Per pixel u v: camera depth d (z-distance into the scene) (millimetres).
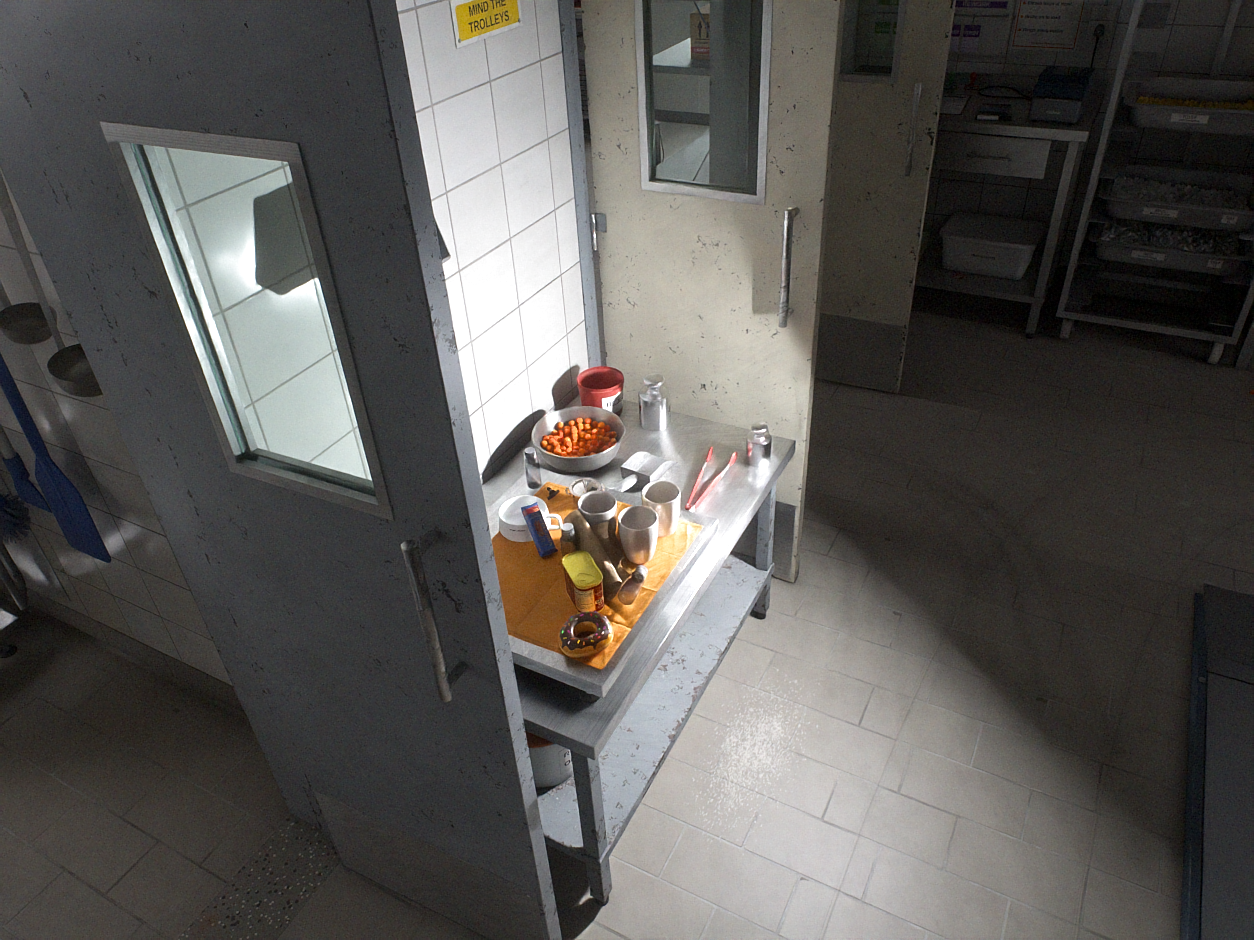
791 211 2095
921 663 2526
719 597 2495
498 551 1936
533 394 2402
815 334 2318
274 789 2303
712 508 2144
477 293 2077
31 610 2893
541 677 1749
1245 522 2931
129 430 1571
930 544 2924
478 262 2053
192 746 2427
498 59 1945
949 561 2855
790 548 2728
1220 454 3231
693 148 4434
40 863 2170
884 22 4064
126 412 1541
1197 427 3373
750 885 2032
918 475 3224
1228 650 2460
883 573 2826
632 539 1827
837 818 2155
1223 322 3594
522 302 2250
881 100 3085
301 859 2142
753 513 2165
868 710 2405
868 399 3650
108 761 2402
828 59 1933
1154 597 2683
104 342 1451
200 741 2439
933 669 2506
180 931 2016
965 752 2284
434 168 1847
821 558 2898
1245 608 2613
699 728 2386
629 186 2338
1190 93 3595
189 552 1718
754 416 2533
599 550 1817
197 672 2506
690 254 2356
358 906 2041
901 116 3083
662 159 6085
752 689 2483
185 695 2573
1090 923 1926
